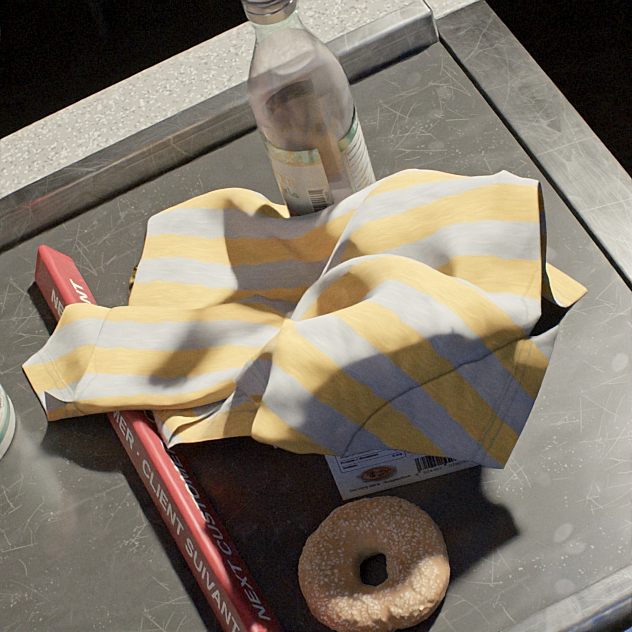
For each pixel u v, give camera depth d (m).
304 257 1.049
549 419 0.973
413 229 0.928
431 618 0.909
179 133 1.161
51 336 1.088
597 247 1.045
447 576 0.908
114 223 1.158
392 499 0.935
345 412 0.877
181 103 1.219
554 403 0.979
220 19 2.584
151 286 1.096
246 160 1.166
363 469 0.948
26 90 2.586
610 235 1.049
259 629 0.899
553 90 1.141
